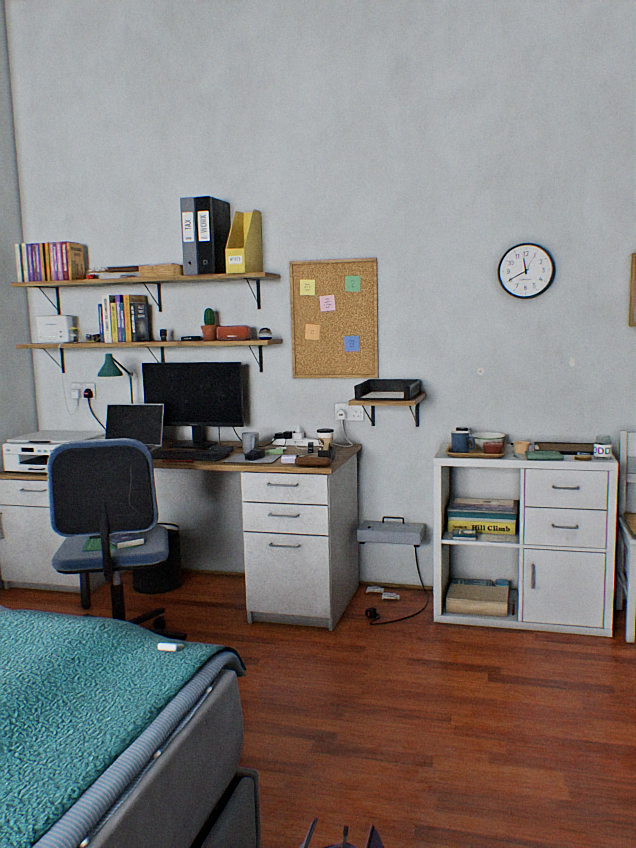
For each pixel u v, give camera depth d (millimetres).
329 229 3651
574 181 3331
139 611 3594
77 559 2870
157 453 3549
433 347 3602
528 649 3090
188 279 3632
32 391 4197
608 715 2576
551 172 3350
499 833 2009
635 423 3413
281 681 2873
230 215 3772
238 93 3670
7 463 3862
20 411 4099
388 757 2365
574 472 3129
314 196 3646
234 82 3667
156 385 3837
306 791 2207
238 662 1790
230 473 3900
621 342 3378
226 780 1645
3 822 1151
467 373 3578
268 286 3774
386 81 3479
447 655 3055
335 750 2410
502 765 2309
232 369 3714
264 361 3839
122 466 2756
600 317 3386
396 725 2547
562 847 1951
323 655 3082
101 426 4146
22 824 1145
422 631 3290
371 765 2325
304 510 3249
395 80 3468
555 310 3432
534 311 3457
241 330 3675
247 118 3676
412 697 2729
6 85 3949
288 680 2879
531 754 2362
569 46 3257
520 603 3272
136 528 2823
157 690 1542
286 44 3574
